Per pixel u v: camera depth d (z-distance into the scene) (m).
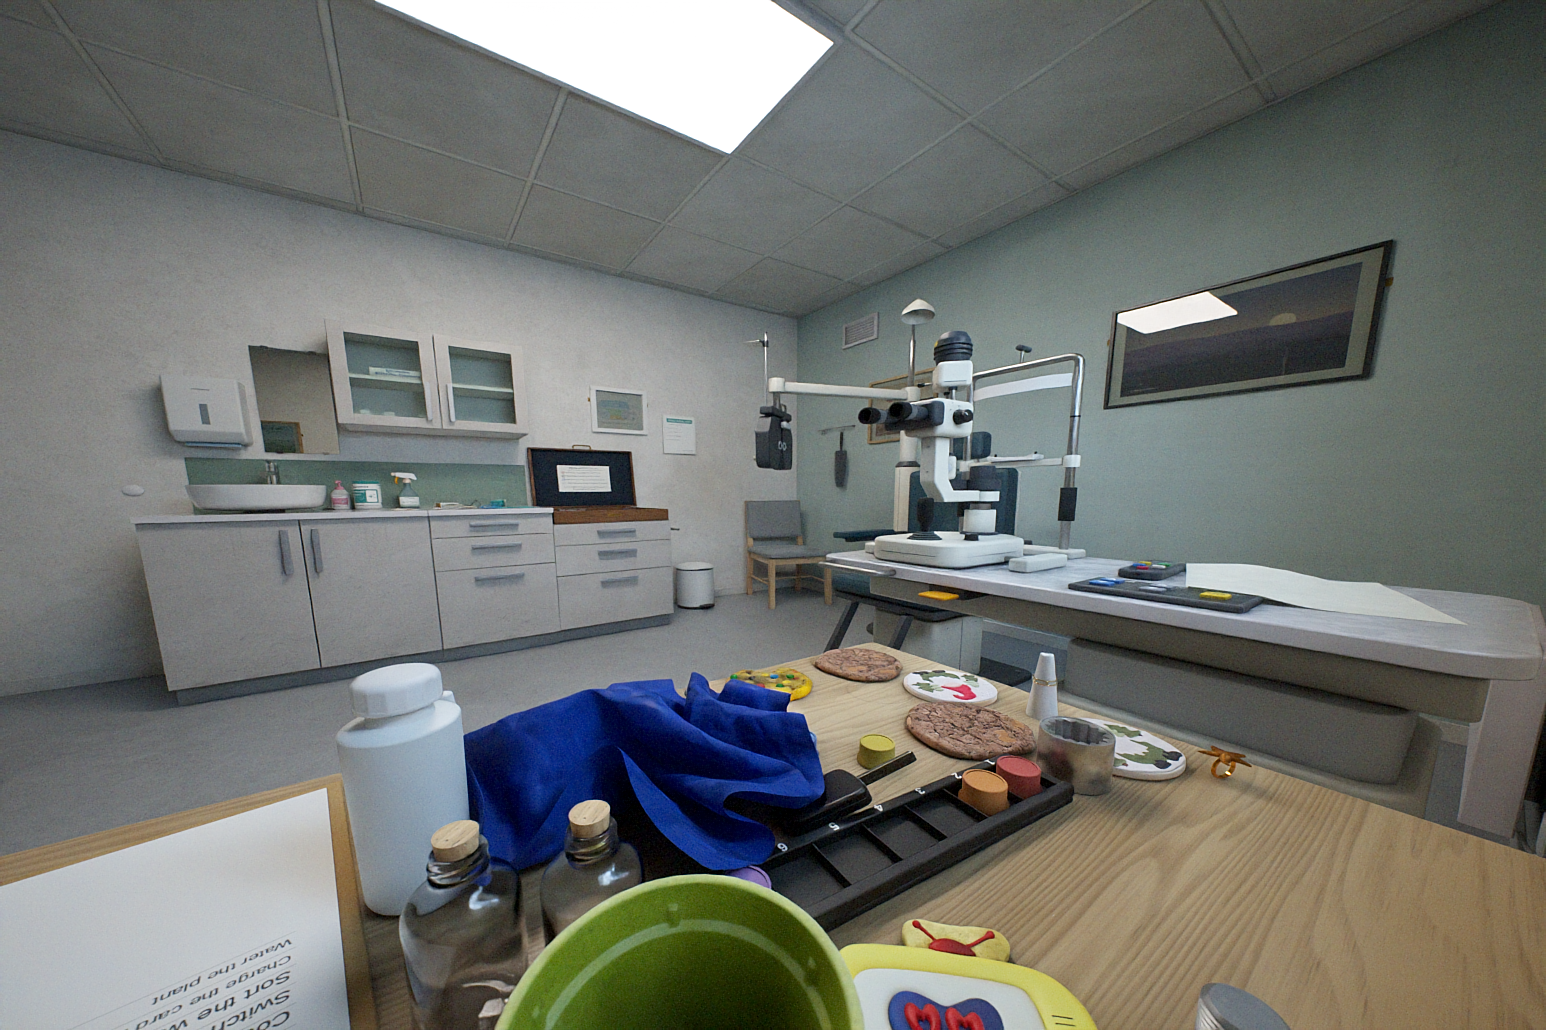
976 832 0.275
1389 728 0.508
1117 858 0.272
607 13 1.320
